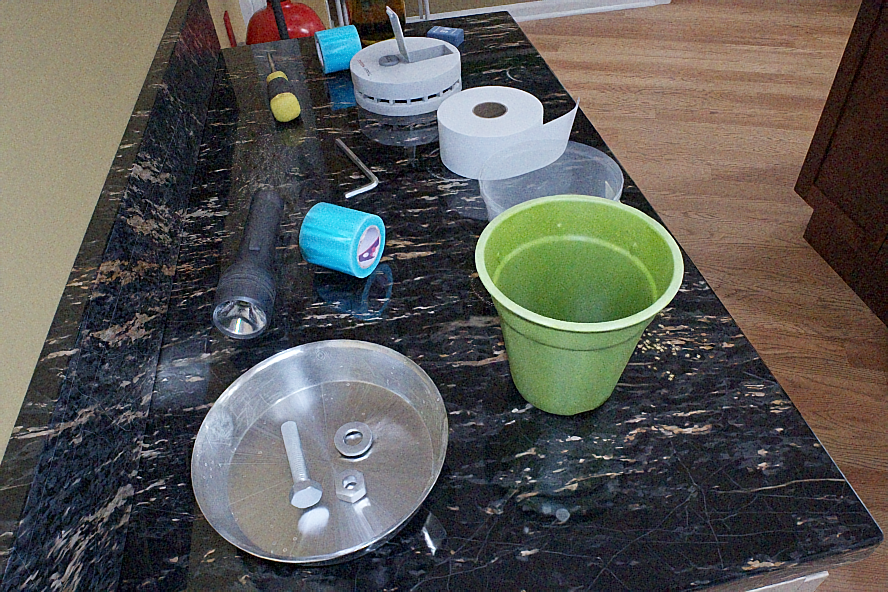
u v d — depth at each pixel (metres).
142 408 0.424
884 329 1.631
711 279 1.806
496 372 0.444
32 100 0.383
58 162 0.405
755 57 2.843
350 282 0.521
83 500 0.327
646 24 3.179
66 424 0.324
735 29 3.083
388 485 0.372
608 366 0.368
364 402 0.417
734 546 0.345
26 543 0.272
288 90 0.720
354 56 0.755
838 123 1.676
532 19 3.295
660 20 3.209
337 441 0.391
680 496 0.368
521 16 3.288
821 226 1.822
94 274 0.391
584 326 0.321
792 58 2.819
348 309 0.498
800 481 0.370
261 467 0.385
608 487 0.376
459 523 0.365
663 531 0.354
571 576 0.339
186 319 0.501
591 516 0.363
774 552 0.341
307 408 0.416
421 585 0.340
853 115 1.617
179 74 0.659
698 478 0.376
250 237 0.513
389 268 0.531
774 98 2.556
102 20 0.519
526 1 3.252
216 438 0.381
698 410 0.411
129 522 0.376
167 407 0.438
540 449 0.397
